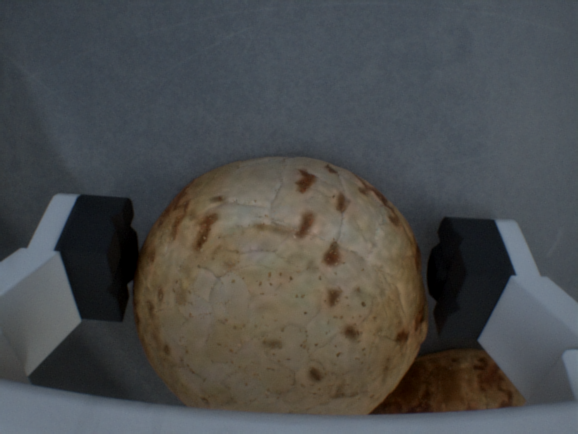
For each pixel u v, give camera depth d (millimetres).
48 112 104
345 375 84
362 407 90
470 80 94
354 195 88
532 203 105
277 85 98
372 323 82
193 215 86
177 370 88
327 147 104
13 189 114
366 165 105
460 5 88
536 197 104
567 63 90
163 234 90
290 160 94
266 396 83
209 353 82
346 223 83
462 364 113
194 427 51
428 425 53
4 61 99
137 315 93
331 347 81
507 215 107
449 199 106
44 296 81
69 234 84
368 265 82
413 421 54
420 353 127
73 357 124
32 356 82
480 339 94
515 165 101
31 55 98
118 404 53
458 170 103
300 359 80
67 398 52
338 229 82
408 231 94
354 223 84
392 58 94
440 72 94
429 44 92
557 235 108
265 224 82
